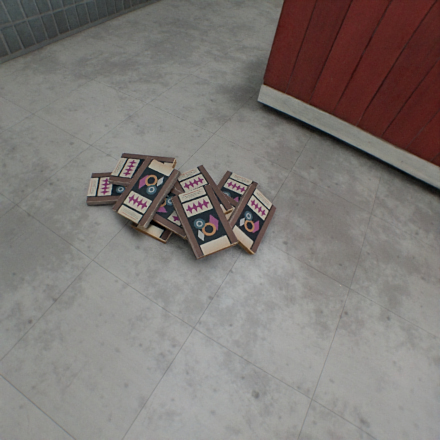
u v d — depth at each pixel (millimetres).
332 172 982
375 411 574
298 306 693
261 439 526
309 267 759
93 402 527
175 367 584
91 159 883
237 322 655
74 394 531
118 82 1142
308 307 694
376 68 815
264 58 1419
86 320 614
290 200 883
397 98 841
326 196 913
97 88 1104
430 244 856
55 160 864
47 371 546
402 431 559
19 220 731
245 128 1057
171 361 590
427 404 594
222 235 690
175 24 1546
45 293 634
